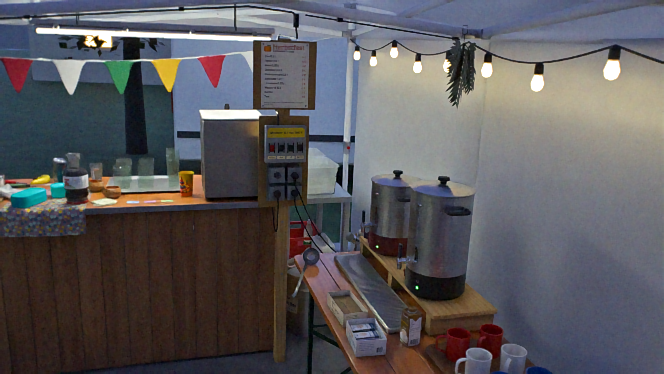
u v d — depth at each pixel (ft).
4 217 8.810
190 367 10.342
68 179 9.132
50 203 9.291
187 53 21.193
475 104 8.727
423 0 10.320
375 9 12.377
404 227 8.234
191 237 9.925
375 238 8.412
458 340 6.074
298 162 9.490
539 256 7.293
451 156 9.537
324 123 22.191
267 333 10.803
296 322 11.525
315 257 8.838
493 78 8.211
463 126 9.110
